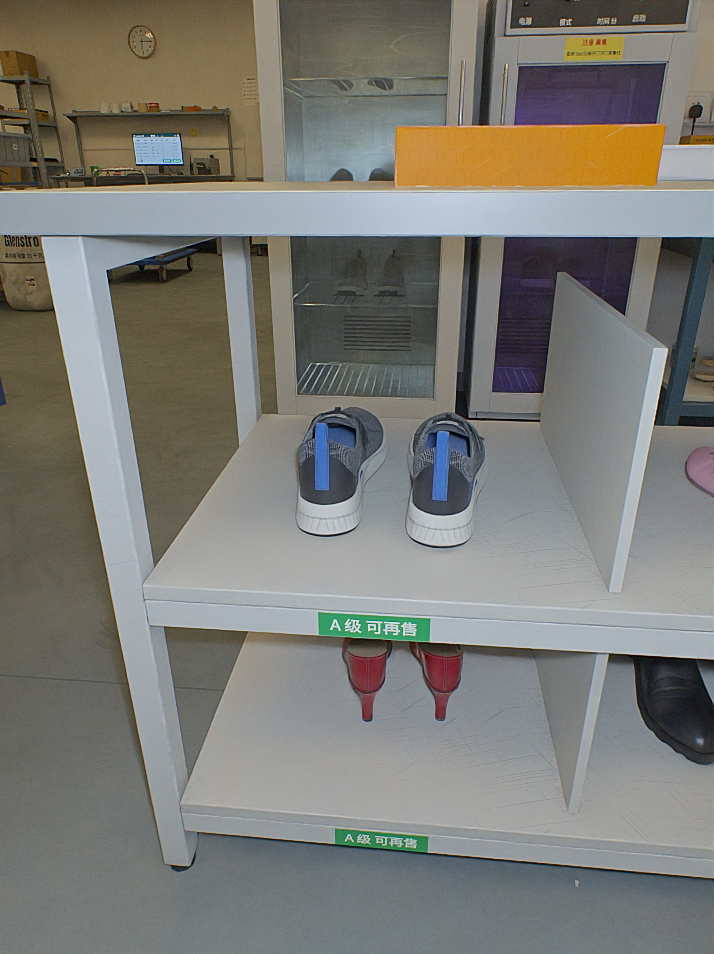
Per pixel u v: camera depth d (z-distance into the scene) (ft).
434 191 1.462
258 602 2.105
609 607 2.001
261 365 9.952
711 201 1.407
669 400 6.573
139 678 2.294
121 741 3.363
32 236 13.346
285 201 1.492
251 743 2.810
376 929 2.521
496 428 3.407
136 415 7.915
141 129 24.050
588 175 1.751
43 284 13.722
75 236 1.677
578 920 2.547
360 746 2.793
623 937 2.490
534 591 2.080
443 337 6.525
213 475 6.327
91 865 2.760
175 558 2.269
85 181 22.706
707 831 2.425
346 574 2.173
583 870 2.730
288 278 6.436
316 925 2.535
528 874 2.715
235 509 2.599
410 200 1.465
